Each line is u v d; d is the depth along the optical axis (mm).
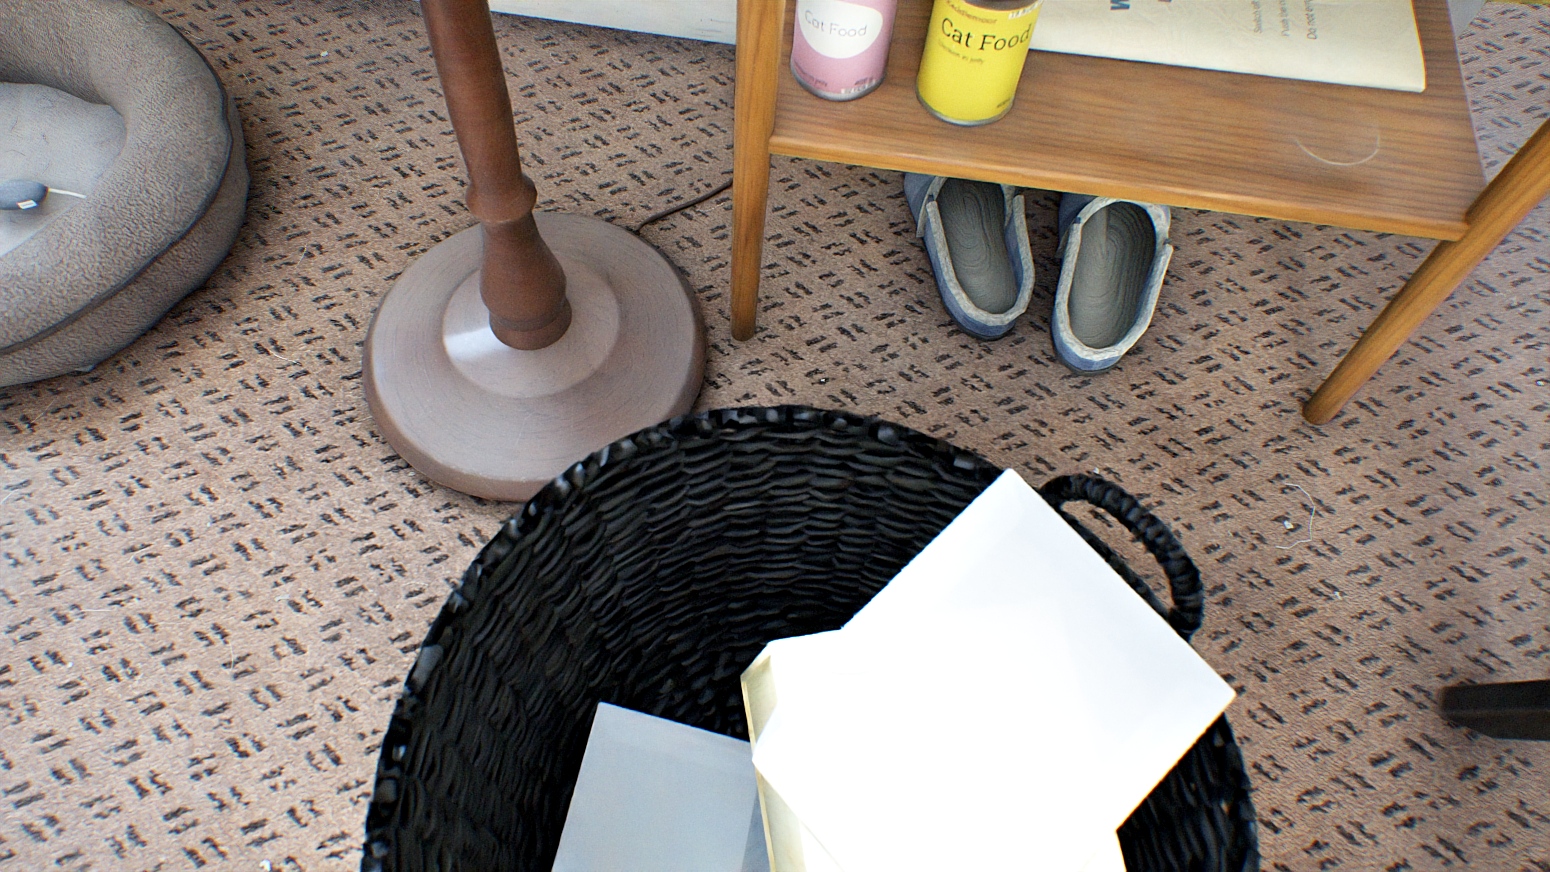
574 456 910
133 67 1000
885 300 1045
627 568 761
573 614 741
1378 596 905
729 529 777
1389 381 1009
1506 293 1062
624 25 1217
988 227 1073
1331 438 978
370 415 970
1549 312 1051
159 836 794
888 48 811
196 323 1014
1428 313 843
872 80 818
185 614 876
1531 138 719
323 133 1135
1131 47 844
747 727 828
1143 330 980
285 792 810
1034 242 1083
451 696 626
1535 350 1029
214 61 1183
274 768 818
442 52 683
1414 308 840
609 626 788
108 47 1020
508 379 920
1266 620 892
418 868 597
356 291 1036
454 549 907
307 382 985
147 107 974
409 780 597
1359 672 872
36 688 845
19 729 830
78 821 798
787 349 1014
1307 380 1008
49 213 1023
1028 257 1010
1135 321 1014
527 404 916
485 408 921
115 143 1061
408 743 597
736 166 830
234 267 1047
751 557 804
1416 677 871
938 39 769
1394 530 935
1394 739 847
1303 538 929
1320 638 885
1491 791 830
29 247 902
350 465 944
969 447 966
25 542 904
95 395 974
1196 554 919
